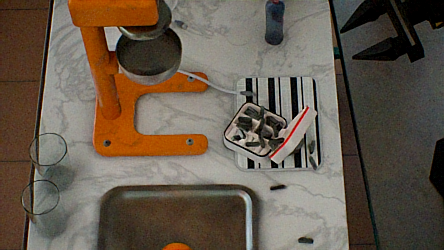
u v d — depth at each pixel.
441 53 2.073
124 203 1.840
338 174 1.866
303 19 2.067
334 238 1.794
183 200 1.840
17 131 3.016
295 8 2.083
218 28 2.060
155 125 1.935
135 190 1.834
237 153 1.893
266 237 1.799
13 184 2.917
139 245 1.793
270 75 1.992
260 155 1.853
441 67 2.053
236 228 1.806
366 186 1.934
